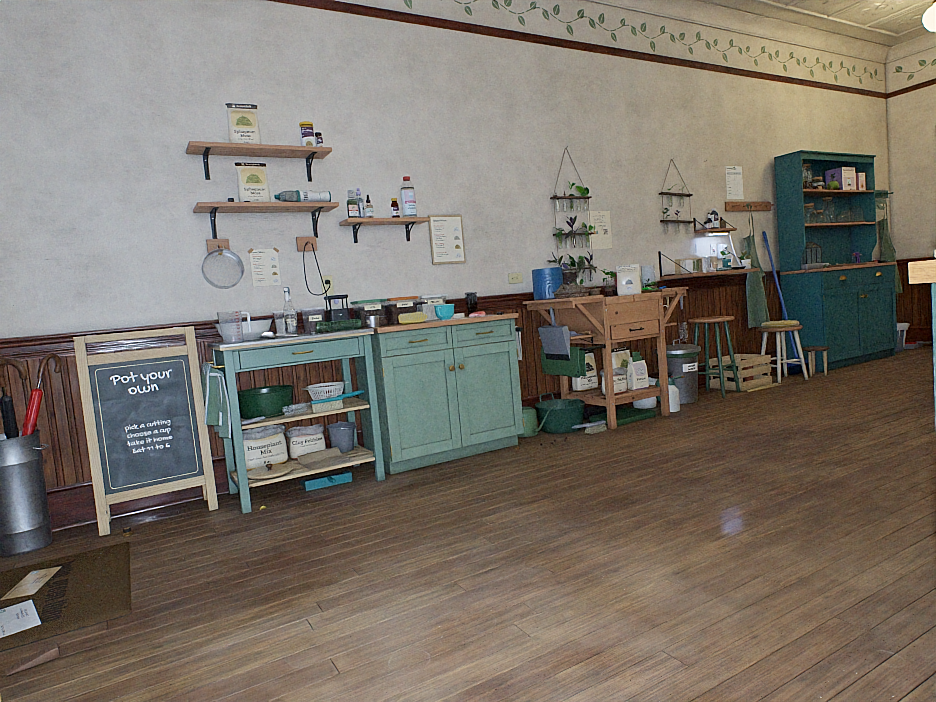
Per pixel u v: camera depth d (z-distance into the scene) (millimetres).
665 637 1549
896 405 3816
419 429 3299
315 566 2177
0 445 2513
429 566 2093
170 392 2890
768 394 4523
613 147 4542
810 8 5119
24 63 2774
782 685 1332
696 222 5008
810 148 5763
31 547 2582
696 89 4971
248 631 1766
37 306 2819
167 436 2869
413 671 1502
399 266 3711
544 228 4245
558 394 4318
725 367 5084
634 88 4633
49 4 2814
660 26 4753
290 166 3374
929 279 1025
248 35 3248
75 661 1689
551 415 3864
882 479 2536
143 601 2022
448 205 3867
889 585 1700
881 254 6314
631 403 4642
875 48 6159
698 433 3566
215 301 3199
